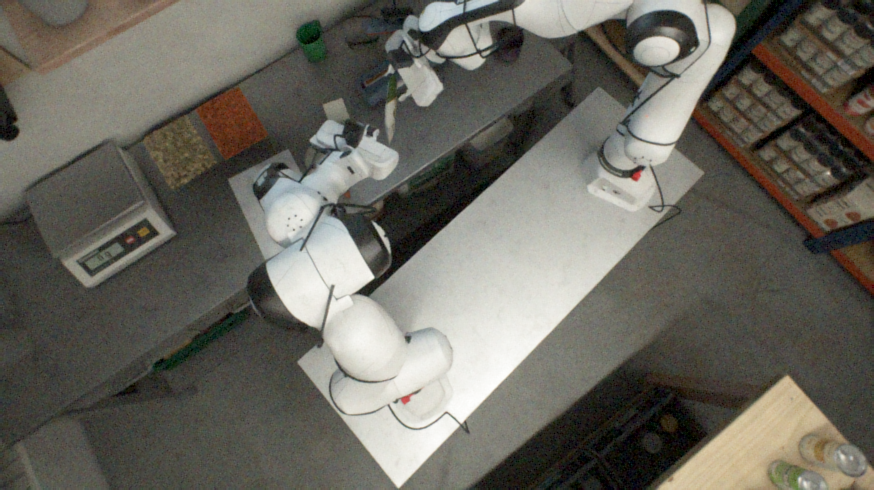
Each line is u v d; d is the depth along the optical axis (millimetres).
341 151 1015
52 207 1223
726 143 2186
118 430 1996
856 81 1705
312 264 603
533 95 1421
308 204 666
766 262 2134
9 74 1017
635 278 2128
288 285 598
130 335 1226
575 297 1235
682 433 1777
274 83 1445
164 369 1807
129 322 1237
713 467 1133
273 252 1282
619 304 2096
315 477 1921
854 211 1857
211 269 1274
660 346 2037
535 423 1959
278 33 1411
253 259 1279
